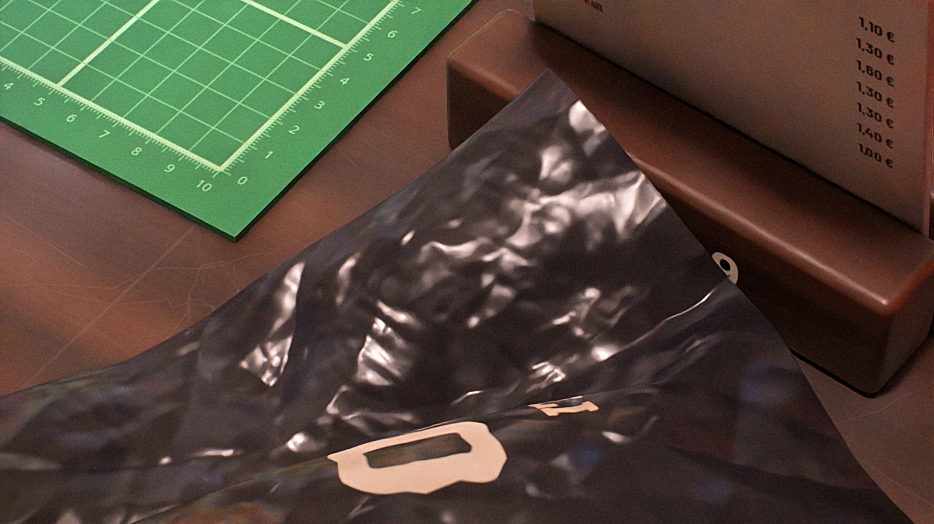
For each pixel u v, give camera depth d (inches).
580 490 16.27
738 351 18.05
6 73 21.51
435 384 18.73
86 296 19.73
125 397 18.75
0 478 17.89
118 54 21.67
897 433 18.68
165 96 21.28
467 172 19.36
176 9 22.10
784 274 18.64
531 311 18.84
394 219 19.37
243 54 21.67
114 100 21.25
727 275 19.17
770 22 17.76
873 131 17.98
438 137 21.02
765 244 18.59
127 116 21.11
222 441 18.52
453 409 18.65
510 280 18.87
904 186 18.31
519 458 16.26
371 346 18.86
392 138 21.02
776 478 16.88
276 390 18.89
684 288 18.85
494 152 19.33
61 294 19.75
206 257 20.03
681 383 17.35
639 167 19.16
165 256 20.04
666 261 18.84
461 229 19.06
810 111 18.40
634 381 18.25
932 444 18.60
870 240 18.53
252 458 18.44
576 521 16.12
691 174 19.05
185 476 18.30
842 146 18.49
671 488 16.46
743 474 16.81
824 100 18.12
